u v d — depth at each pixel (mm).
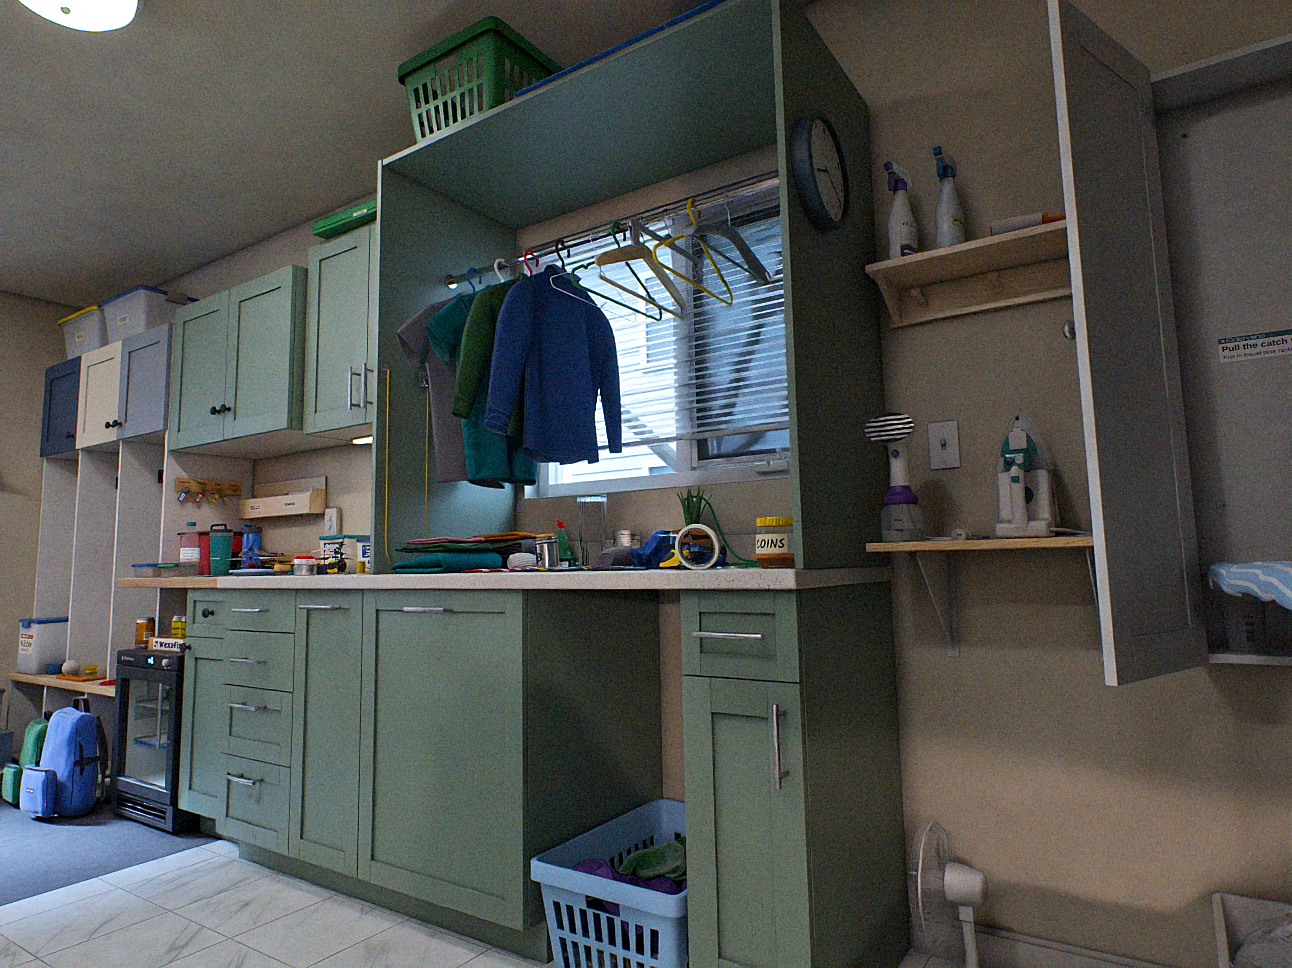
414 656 2070
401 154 2299
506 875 1821
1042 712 1765
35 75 2489
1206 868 1579
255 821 2404
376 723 2132
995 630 1833
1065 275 1797
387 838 2069
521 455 2360
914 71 2054
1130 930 1640
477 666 1940
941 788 1869
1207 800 1588
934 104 2017
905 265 1835
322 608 2224
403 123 2799
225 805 2488
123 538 3551
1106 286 1367
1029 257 1802
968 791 1836
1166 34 1742
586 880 1684
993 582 1844
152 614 3626
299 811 2274
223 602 2735
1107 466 1289
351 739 2172
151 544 3646
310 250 2955
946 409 1937
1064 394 1794
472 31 2145
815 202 1629
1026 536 1583
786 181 1587
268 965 1857
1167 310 1513
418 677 2055
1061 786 1732
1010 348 1867
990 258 1803
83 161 3012
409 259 2402
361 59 2443
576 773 1978
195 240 3750
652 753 2262
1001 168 1913
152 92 2589
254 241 3775
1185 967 1585
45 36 2310
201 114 2719
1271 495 1564
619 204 2567
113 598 3498
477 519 2550
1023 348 1851
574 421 2156
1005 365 1870
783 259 1576
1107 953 1656
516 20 2282
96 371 3765
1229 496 1602
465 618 1977
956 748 1858
